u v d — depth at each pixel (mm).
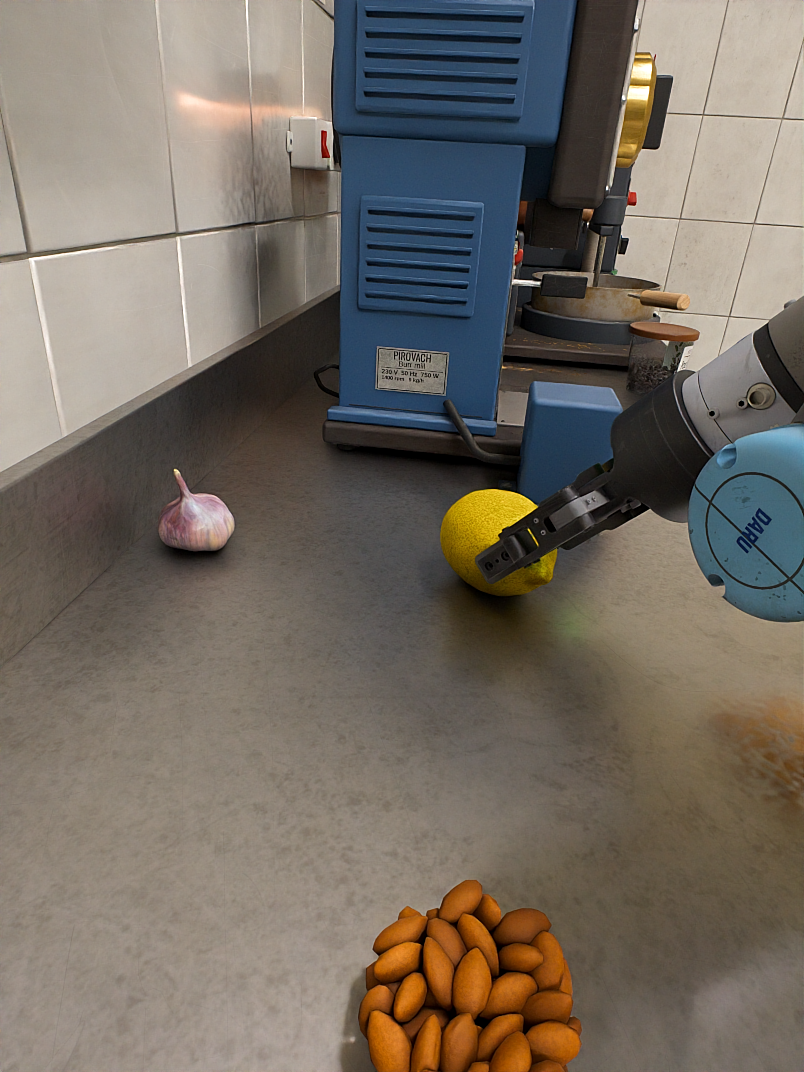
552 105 576
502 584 460
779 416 320
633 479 369
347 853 299
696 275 1984
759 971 263
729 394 331
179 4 544
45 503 416
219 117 640
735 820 326
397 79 579
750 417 327
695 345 2071
